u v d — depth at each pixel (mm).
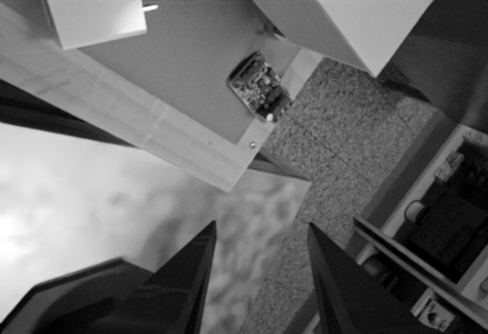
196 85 258
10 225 369
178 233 483
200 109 268
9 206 361
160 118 255
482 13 752
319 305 153
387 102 1715
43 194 372
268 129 309
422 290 2164
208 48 251
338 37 201
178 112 260
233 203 511
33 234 384
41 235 389
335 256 144
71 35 187
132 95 238
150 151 262
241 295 605
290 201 571
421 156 1910
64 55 210
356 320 116
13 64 199
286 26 239
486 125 1204
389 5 200
